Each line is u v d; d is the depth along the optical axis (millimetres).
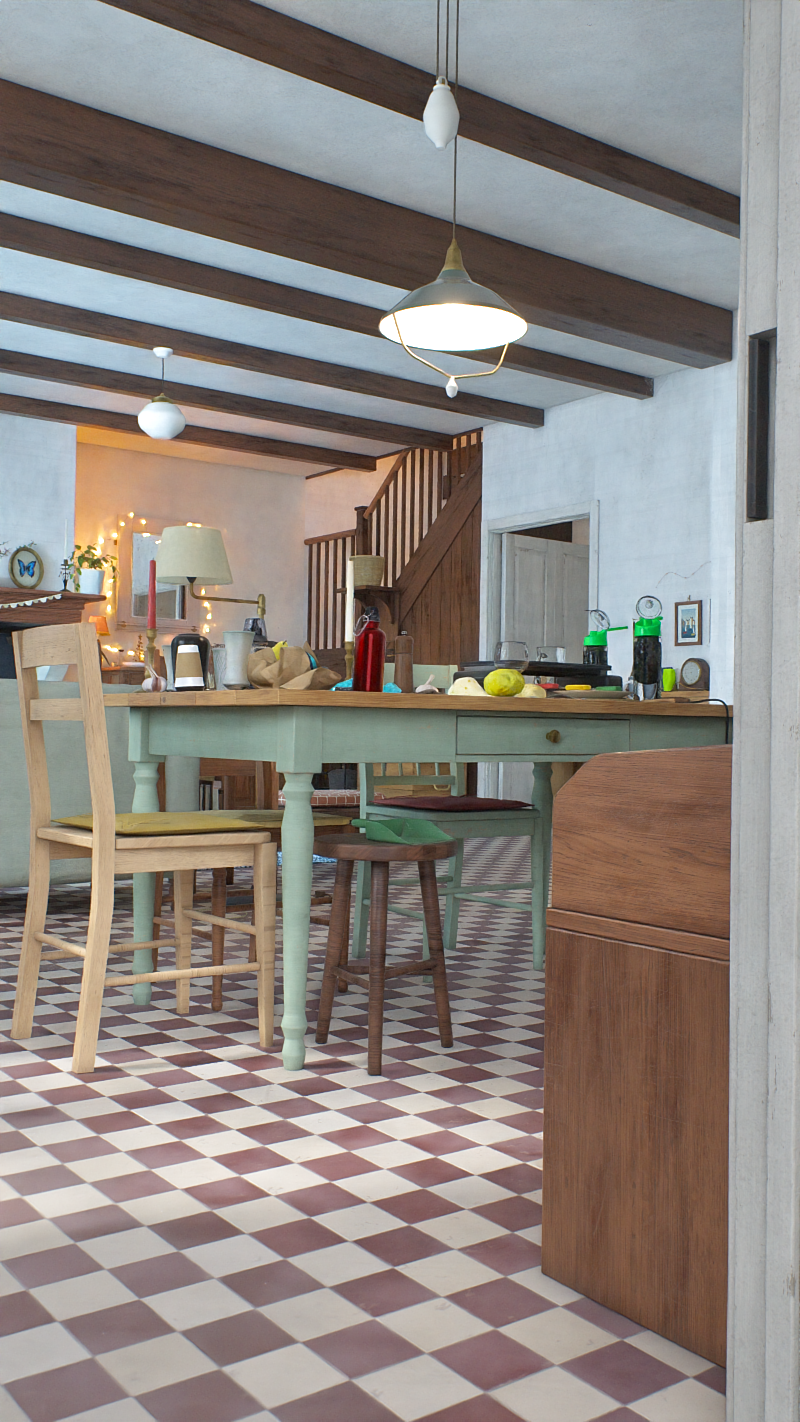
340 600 10764
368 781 3755
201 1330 1445
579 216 5139
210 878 5691
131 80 4115
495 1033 2872
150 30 3818
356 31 3804
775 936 1174
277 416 8124
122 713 4500
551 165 4432
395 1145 2092
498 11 3687
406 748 2694
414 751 2706
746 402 1228
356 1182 1919
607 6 3654
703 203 4798
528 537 8803
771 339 1233
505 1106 2317
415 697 2643
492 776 8635
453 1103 2331
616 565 7683
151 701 2897
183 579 4907
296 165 4714
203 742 2867
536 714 2914
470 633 8804
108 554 9531
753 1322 1200
